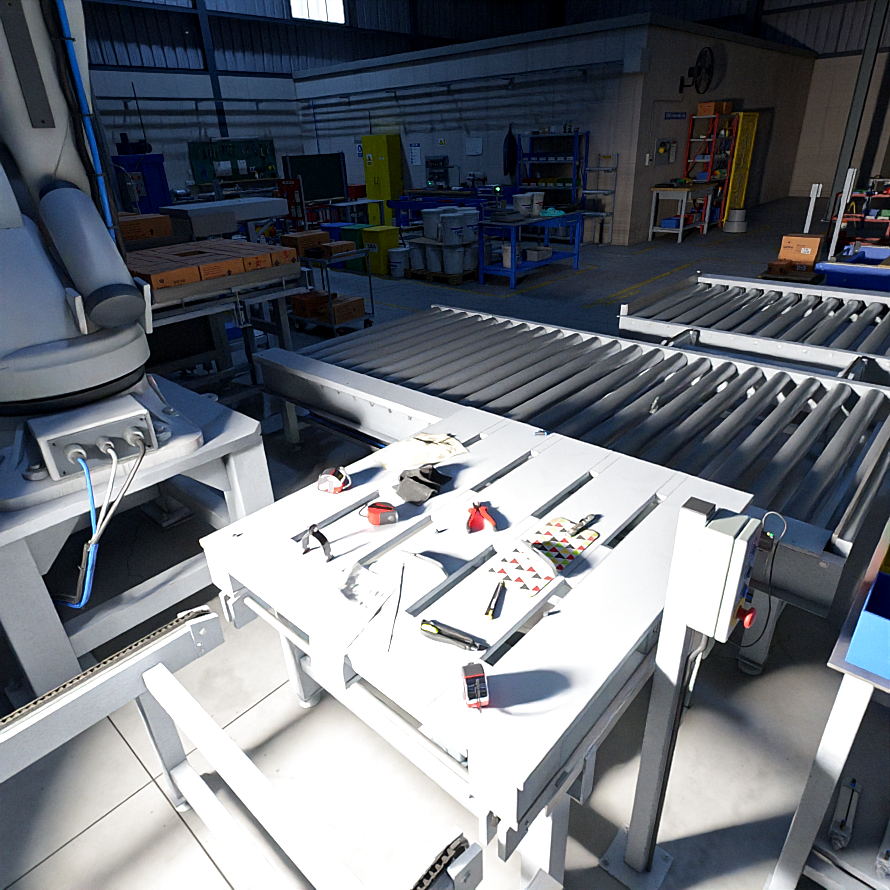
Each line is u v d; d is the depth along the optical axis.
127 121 12.145
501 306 7.050
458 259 8.070
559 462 2.052
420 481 1.900
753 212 13.781
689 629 1.239
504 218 7.609
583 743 1.265
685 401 2.937
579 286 7.814
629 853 1.605
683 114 10.657
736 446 3.748
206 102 13.165
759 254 9.280
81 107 2.092
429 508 1.827
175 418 2.359
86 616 2.246
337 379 3.255
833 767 1.290
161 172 9.547
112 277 2.056
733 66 11.669
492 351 3.754
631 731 1.998
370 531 1.731
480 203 9.221
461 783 1.586
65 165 2.188
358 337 4.181
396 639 1.352
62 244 2.076
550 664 1.272
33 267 2.095
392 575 1.548
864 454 2.715
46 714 1.417
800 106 15.305
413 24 16.616
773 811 1.748
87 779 1.919
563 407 2.919
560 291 7.607
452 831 1.144
